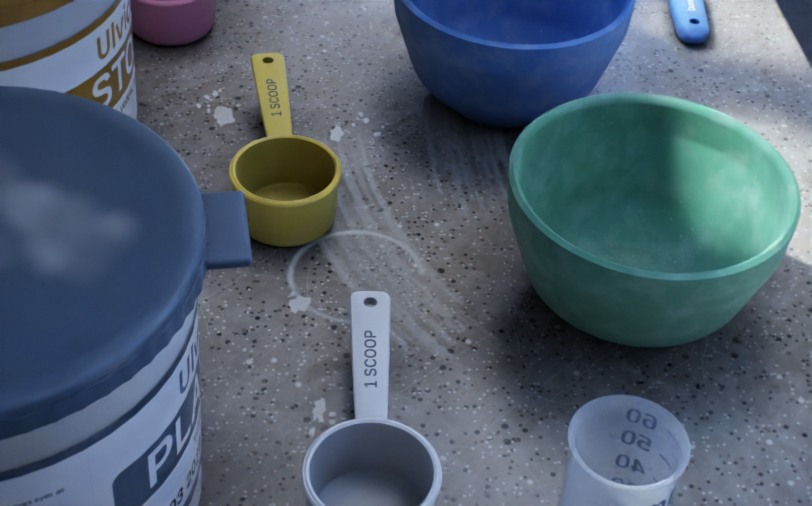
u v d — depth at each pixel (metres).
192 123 0.706
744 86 0.753
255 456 0.547
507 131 0.713
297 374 0.580
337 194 0.642
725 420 0.572
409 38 0.676
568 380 0.585
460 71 0.661
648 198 0.639
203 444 0.550
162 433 0.449
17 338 0.403
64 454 0.410
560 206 0.630
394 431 0.523
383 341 0.556
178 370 0.444
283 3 0.795
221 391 0.571
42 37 0.559
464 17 0.750
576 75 0.664
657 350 0.600
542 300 0.620
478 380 0.582
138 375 0.413
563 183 0.627
